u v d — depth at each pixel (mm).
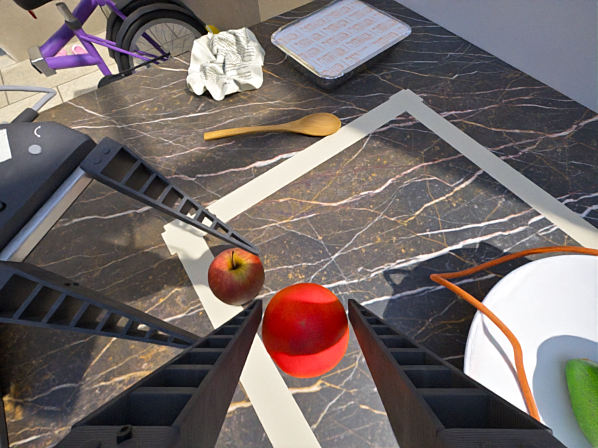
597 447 198
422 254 304
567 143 374
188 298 289
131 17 1050
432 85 439
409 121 402
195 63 473
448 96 425
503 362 230
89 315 135
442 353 257
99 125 418
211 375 74
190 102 436
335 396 244
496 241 309
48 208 140
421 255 304
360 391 245
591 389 206
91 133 410
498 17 435
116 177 161
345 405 240
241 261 251
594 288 240
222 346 102
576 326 244
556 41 394
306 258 306
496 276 290
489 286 286
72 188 147
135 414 67
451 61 467
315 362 132
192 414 60
